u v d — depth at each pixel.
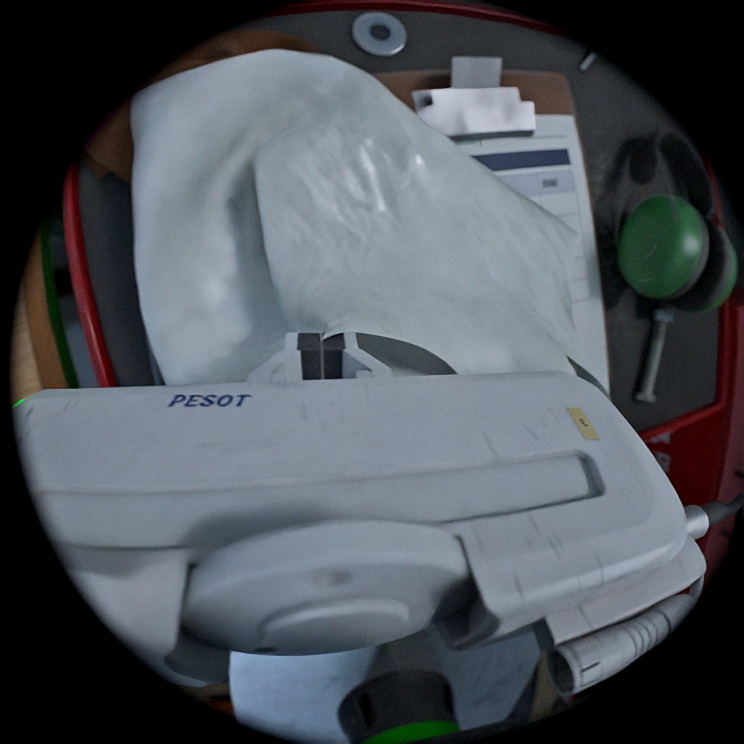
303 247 0.201
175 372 0.198
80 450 0.072
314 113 0.205
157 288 0.182
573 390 0.113
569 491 0.081
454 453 0.085
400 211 0.210
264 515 0.069
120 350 0.234
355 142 0.192
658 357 0.335
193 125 0.158
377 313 0.171
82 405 0.084
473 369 0.189
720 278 0.260
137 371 0.240
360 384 0.104
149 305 0.182
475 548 0.065
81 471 0.068
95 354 0.222
